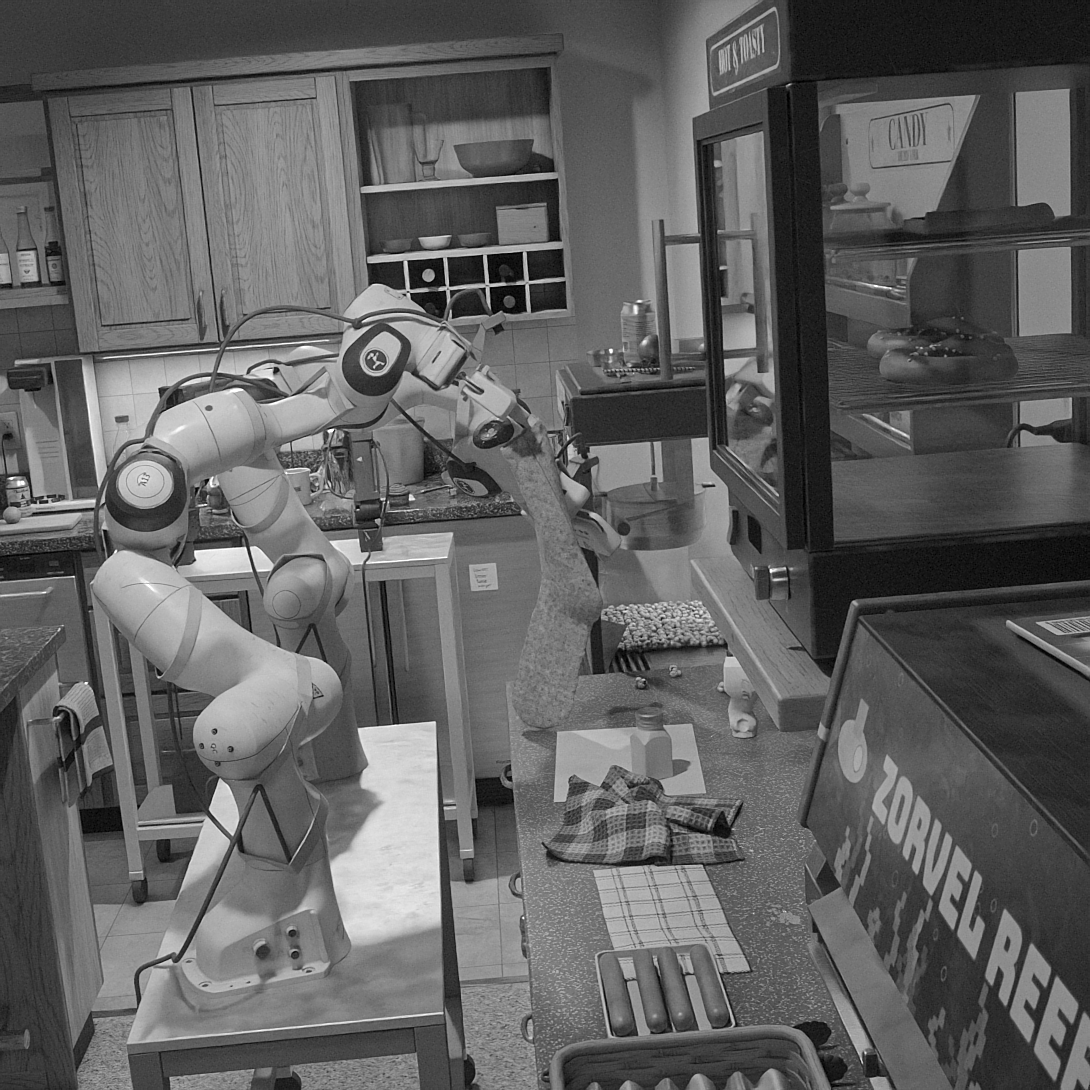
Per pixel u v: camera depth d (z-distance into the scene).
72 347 4.911
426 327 2.332
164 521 2.078
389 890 2.313
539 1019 1.625
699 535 3.020
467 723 4.375
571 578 2.401
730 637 1.368
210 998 2.027
